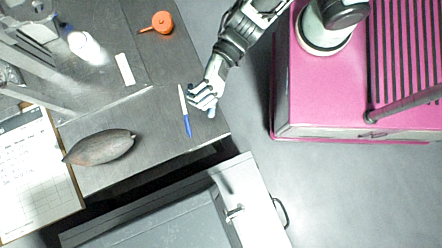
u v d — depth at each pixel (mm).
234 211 774
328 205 1625
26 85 844
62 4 860
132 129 824
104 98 824
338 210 1621
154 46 853
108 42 844
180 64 845
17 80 836
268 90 1711
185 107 822
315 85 1075
